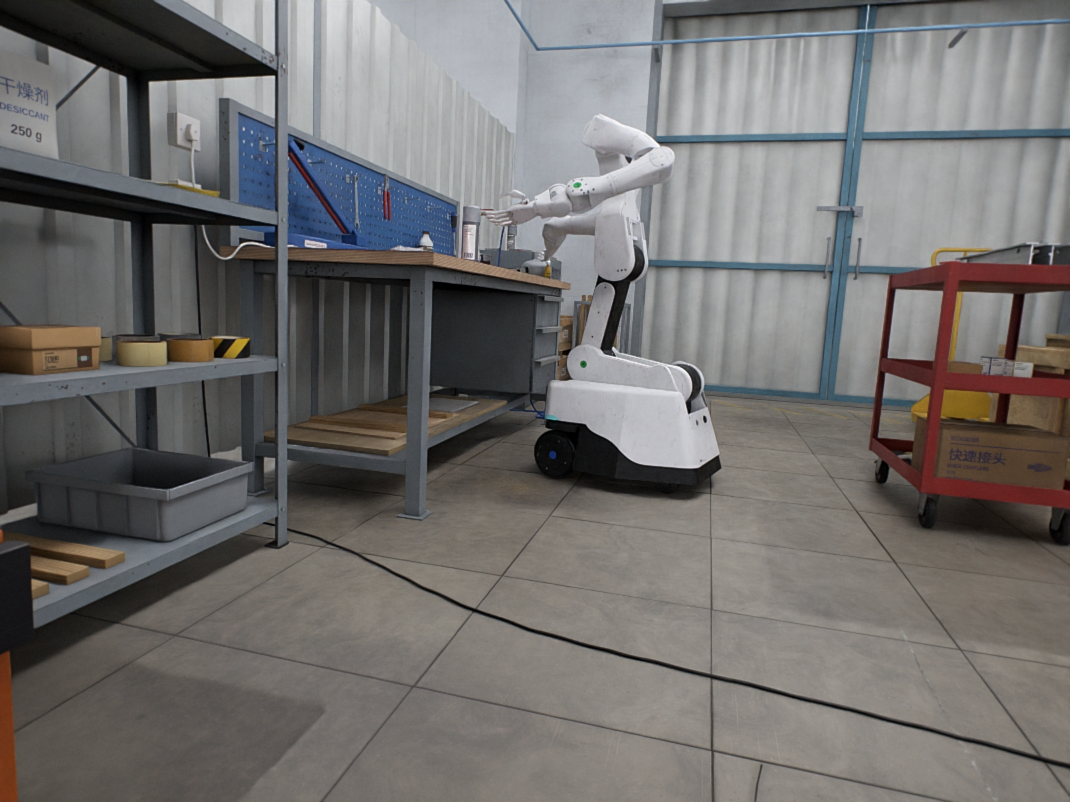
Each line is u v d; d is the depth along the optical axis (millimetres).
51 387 1080
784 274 5256
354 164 2681
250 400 2112
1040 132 4671
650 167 2202
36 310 1627
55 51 1602
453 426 2585
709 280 5413
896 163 4962
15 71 1117
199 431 2190
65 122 1641
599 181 2211
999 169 4792
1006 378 2000
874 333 5131
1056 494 2000
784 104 5119
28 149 1147
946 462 2132
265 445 2123
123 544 1378
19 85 1122
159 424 2026
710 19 5191
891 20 4876
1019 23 4188
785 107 5119
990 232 4851
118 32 1406
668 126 5370
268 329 2463
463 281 2208
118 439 1887
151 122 1908
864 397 5167
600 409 2408
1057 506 2002
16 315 1581
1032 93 4697
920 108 4880
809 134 5063
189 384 2107
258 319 2098
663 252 5485
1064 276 1932
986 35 4722
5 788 525
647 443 2351
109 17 1345
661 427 2350
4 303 1552
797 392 5294
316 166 2431
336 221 2458
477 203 4536
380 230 2933
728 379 5460
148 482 1709
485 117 4535
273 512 1679
